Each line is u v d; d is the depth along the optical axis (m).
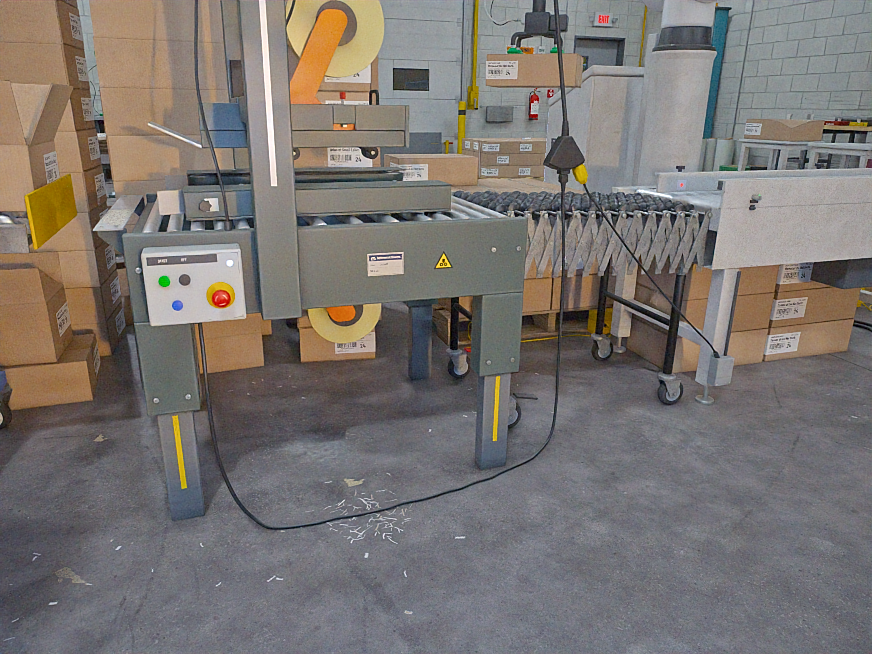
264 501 1.746
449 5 9.759
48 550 1.545
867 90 7.398
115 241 1.499
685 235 2.110
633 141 3.984
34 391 2.244
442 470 1.906
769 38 8.584
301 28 1.706
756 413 2.290
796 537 1.627
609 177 4.010
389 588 1.437
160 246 1.433
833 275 2.478
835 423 2.225
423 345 2.495
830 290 2.749
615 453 2.012
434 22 9.768
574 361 2.738
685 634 1.322
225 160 2.346
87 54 8.597
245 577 1.465
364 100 2.405
